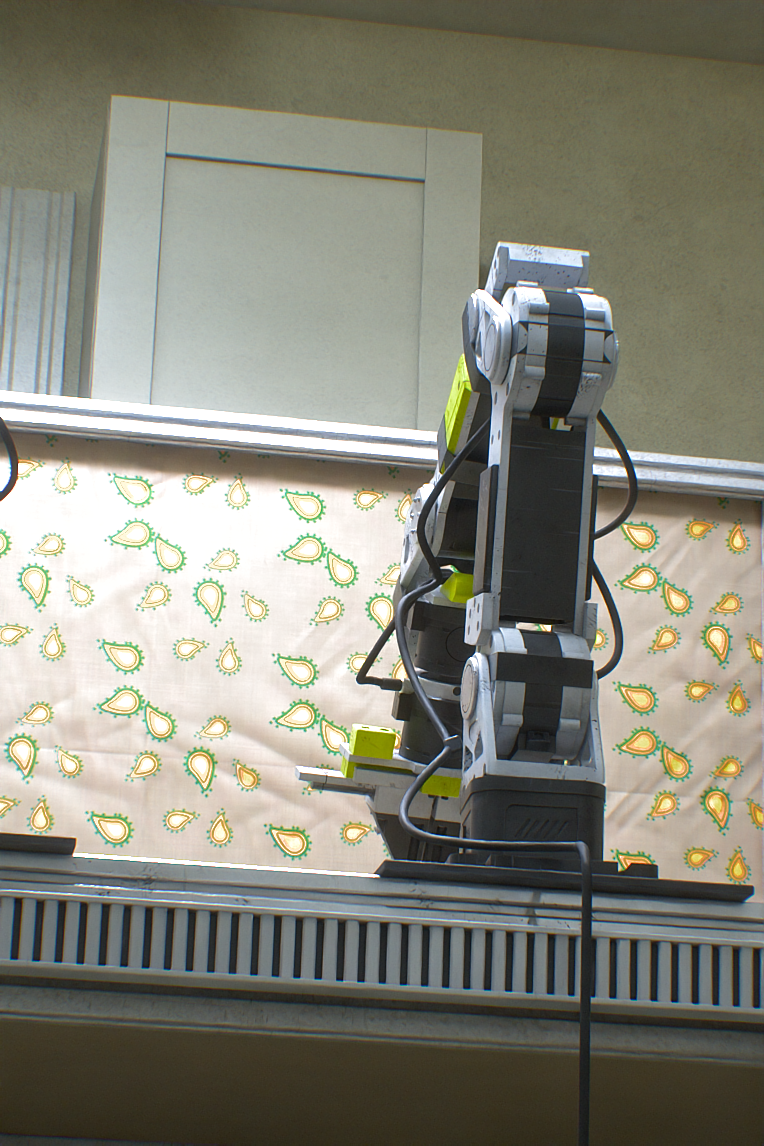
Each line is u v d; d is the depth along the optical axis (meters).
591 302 1.969
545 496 1.970
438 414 3.536
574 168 4.029
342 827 2.802
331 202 3.603
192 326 3.526
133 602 2.830
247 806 2.792
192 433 2.858
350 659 2.851
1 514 2.832
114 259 3.526
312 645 2.849
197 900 1.770
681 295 4.000
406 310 3.577
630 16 4.003
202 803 2.785
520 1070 2.167
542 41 4.077
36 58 3.946
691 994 1.764
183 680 2.816
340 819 2.804
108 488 2.859
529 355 1.944
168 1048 2.123
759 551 2.959
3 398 2.835
